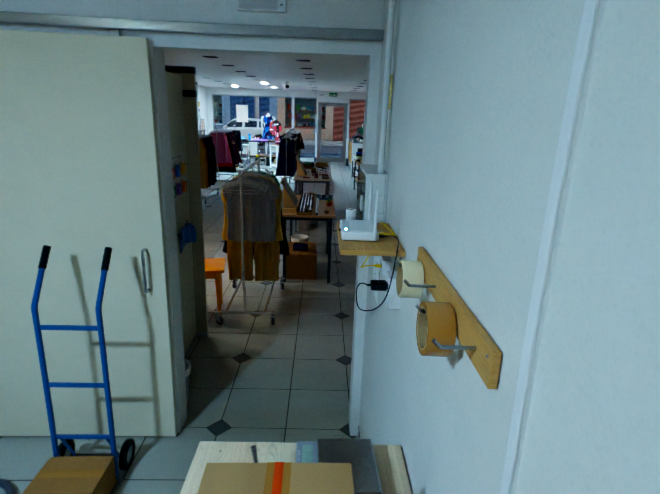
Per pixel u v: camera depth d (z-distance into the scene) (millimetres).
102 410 2604
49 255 2344
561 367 495
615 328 409
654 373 363
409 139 1379
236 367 3396
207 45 2115
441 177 1000
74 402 2588
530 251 572
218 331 3931
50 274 2373
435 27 1101
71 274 2374
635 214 388
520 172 607
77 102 2137
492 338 687
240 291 4801
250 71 9007
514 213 622
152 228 2309
